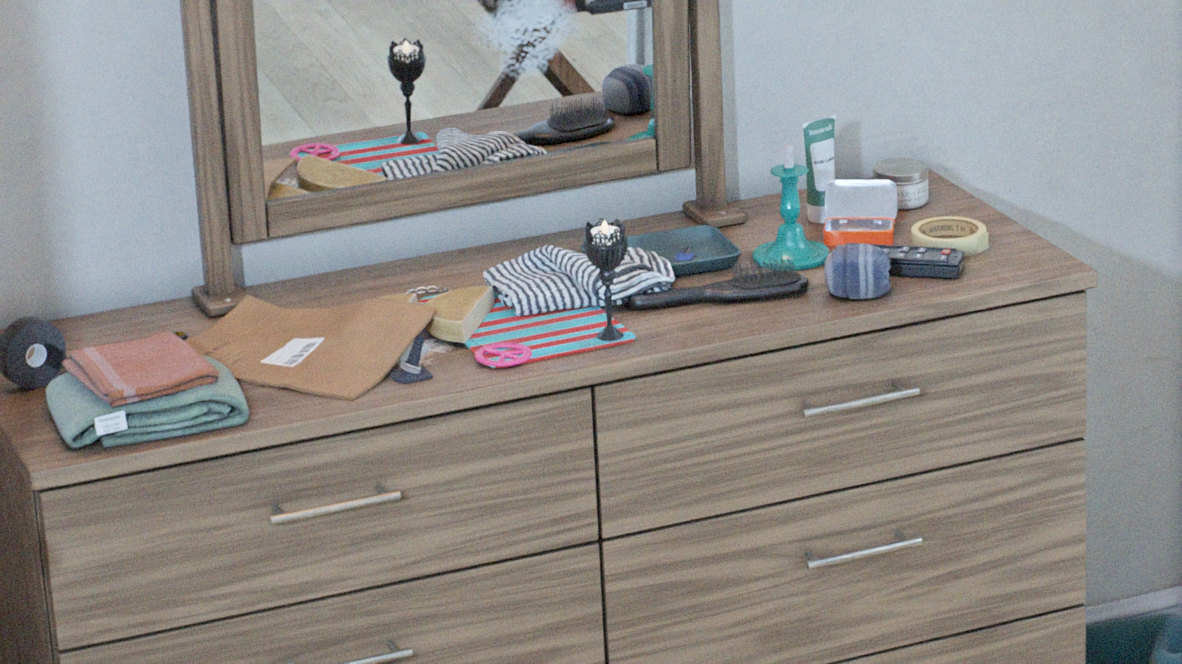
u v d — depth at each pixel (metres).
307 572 4.120
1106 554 5.236
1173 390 5.198
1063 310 4.468
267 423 4.046
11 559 4.192
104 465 3.958
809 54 4.768
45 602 4.009
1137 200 5.069
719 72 4.624
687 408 4.275
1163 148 5.062
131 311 4.412
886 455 4.419
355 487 4.114
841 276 4.368
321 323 4.301
